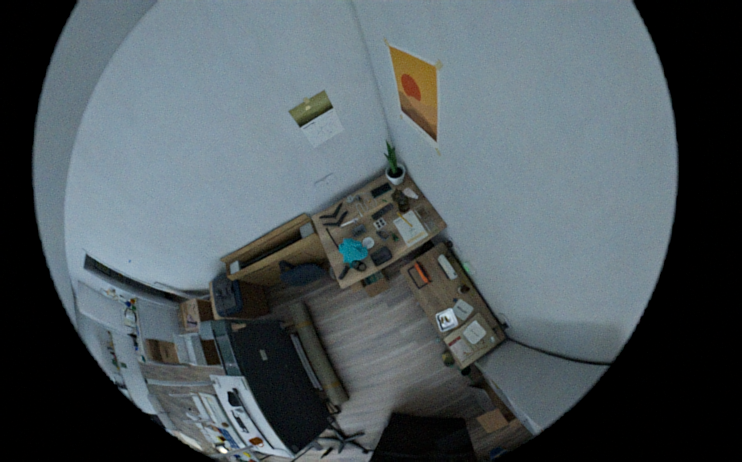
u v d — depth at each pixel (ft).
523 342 1.913
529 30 0.643
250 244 4.986
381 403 3.098
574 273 0.830
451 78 1.618
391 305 5.201
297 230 5.418
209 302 5.673
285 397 2.682
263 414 1.644
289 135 3.440
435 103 2.122
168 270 4.230
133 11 0.657
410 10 1.472
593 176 0.599
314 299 5.909
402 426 1.927
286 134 3.398
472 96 1.493
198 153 2.766
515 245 1.760
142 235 2.960
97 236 1.902
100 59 0.635
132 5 0.549
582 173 0.691
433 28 1.394
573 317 0.732
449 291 3.882
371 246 4.102
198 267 4.812
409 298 5.176
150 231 3.054
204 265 4.874
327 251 4.353
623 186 0.346
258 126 3.043
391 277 5.734
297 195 4.590
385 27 2.044
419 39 1.668
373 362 4.170
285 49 2.420
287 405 2.433
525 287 1.714
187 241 3.886
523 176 1.314
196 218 3.597
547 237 1.186
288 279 5.662
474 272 3.392
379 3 1.787
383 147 4.756
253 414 1.576
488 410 1.625
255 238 5.024
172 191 2.880
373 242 4.142
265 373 3.027
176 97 2.019
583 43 0.356
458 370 3.211
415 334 4.433
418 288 4.144
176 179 2.795
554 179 0.971
